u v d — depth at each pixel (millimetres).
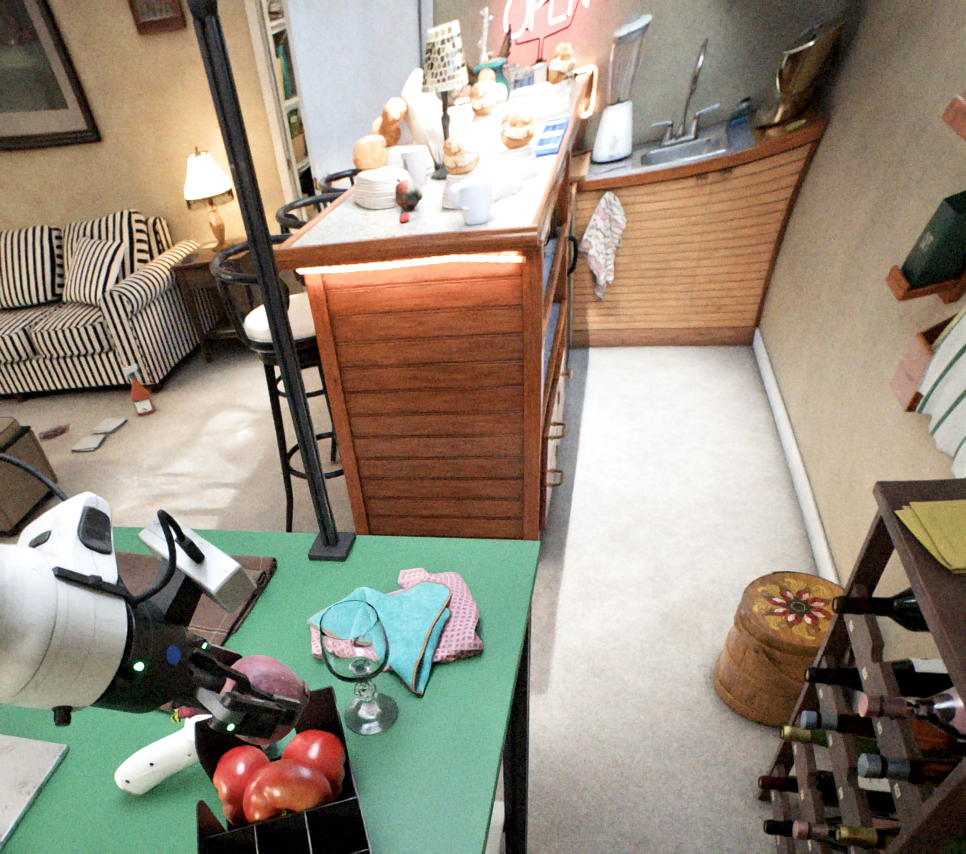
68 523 395
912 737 924
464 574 947
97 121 3877
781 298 2866
